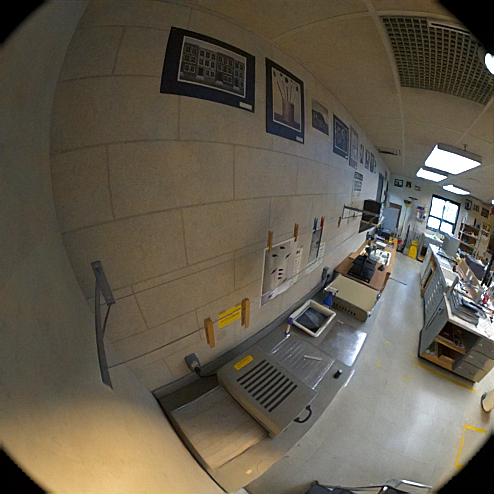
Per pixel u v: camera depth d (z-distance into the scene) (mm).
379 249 2501
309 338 1082
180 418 512
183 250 559
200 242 593
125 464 81
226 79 427
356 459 514
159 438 286
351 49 346
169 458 219
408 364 1270
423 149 1200
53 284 201
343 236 1685
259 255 824
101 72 203
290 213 887
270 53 468
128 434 168
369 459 454
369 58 354
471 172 848
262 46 432
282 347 1030
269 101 564
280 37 389
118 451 98
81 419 89
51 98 140
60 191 265
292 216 908
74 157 263
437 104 366
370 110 911
